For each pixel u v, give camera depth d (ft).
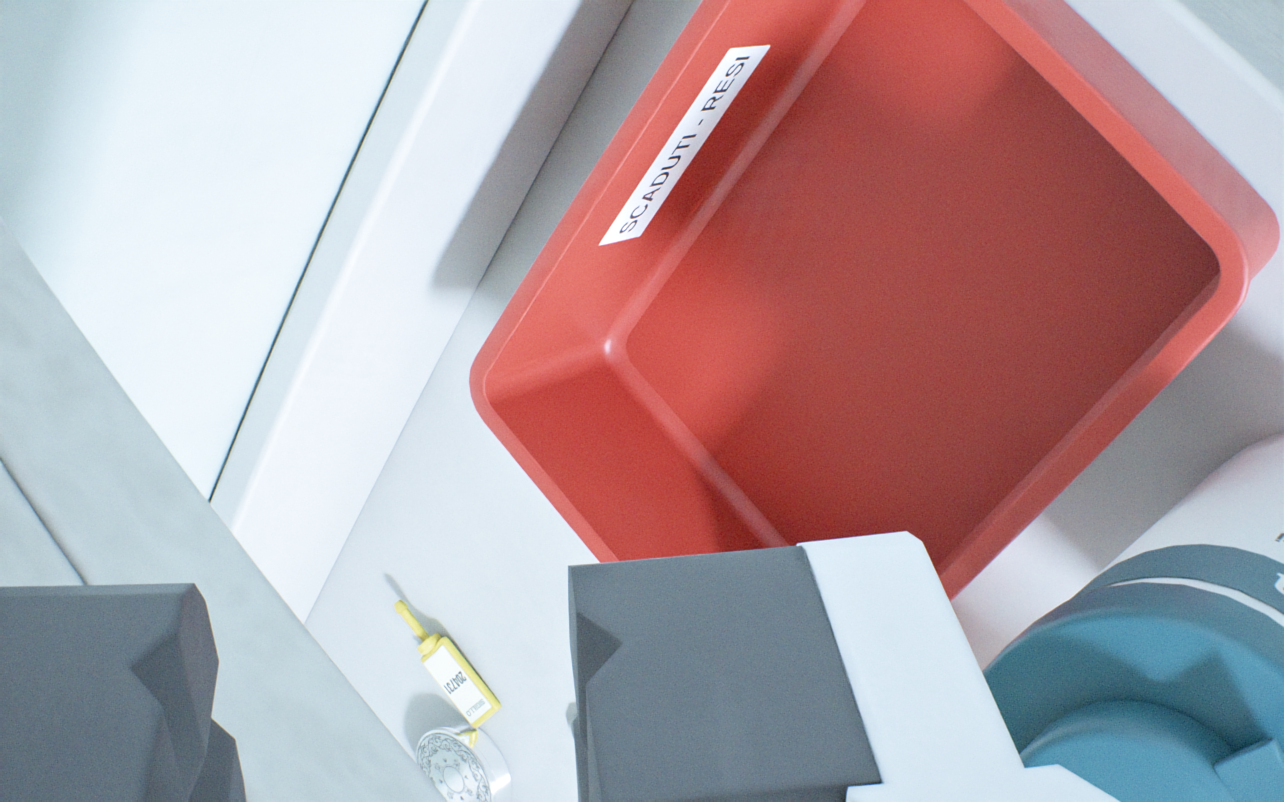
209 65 1.557
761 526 1.994
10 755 0.175
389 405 2.275
